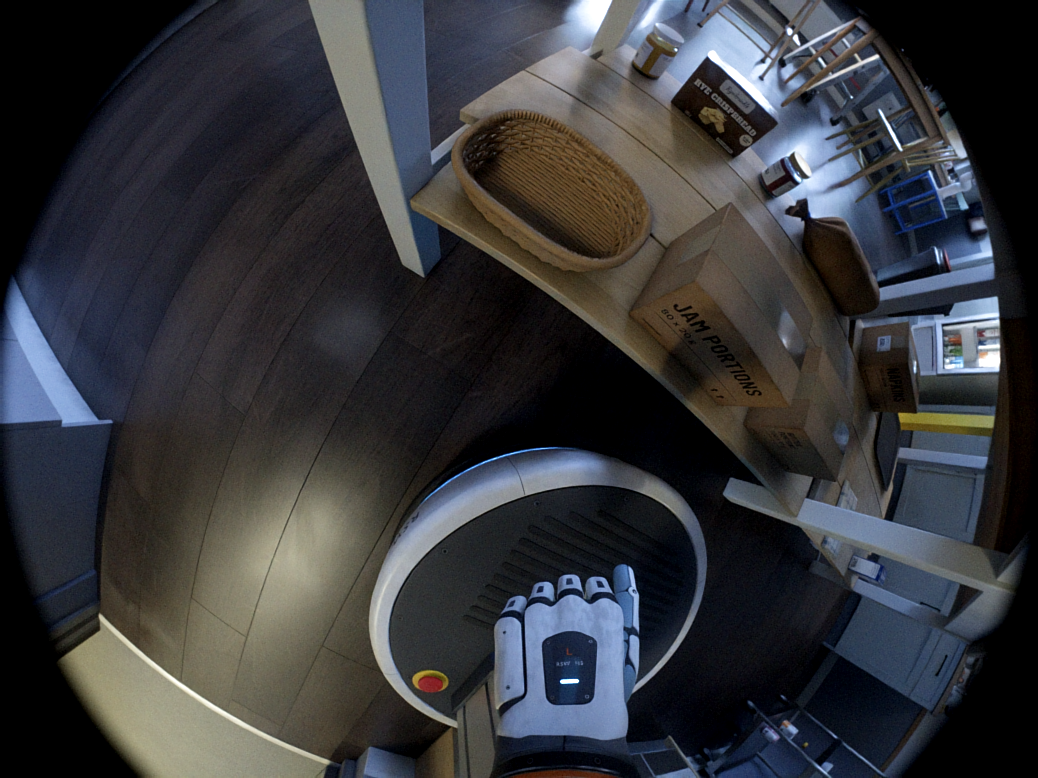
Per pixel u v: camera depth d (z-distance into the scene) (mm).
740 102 277
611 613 138
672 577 351
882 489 647
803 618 942
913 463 636
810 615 966
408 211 298
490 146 292
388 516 514
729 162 386
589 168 291
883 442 608
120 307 326
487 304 538
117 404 340
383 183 252
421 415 522
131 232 311
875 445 580
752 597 780
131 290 333
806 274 443
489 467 345
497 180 294
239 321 428
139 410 363
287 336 456
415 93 154
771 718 783
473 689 268
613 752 64
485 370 543
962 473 702
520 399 560
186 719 343
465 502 288
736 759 772
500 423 554
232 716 399
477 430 545
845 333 497
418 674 279
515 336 553
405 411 516
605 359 594
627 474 325
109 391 330
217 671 402
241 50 304
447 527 283
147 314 356
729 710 870
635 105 337
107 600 300
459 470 421
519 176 298
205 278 396
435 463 531
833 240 361
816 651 1100
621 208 308
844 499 501
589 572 320
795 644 963
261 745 415
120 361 338
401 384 512
